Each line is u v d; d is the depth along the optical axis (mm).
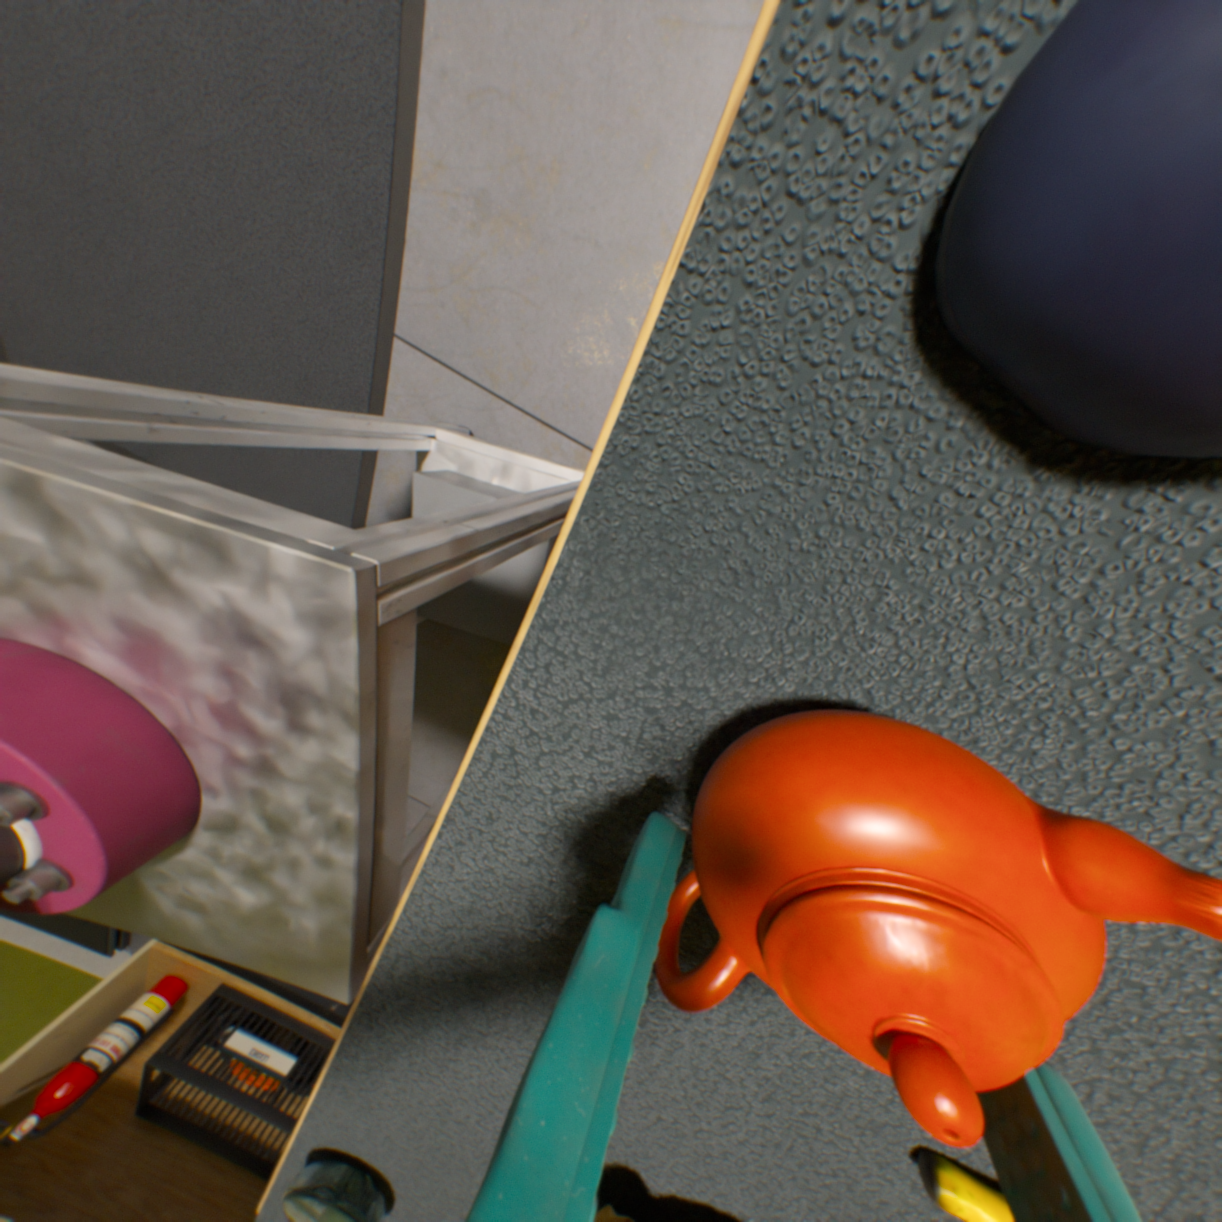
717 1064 221
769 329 105
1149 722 121
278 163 832
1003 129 79
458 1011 259
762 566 125
